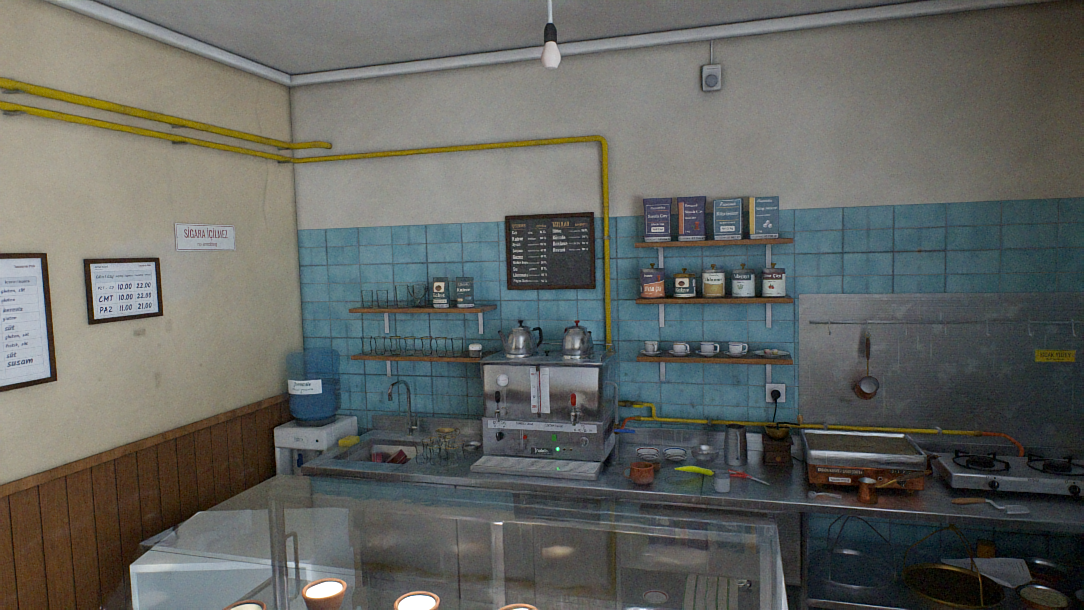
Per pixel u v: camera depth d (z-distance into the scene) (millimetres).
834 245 2966
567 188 3286
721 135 3064
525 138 3326
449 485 2881
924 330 2889
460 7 2685
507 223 3367
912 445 2655
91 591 2544
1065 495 2471
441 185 3472
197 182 3052
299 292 3755
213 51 3066
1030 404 2799
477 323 3476
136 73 2745
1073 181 2699
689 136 3104
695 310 3159
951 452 2883
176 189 2938
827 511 2446
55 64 2420
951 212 2828
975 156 2788
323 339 3745
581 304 3312
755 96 3010
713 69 3016
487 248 3427
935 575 2670
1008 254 2782
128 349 2703
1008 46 2724
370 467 3024
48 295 2377
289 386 3460
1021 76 2720
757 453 3070
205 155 3098
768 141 3010
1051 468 2512
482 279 3449
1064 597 2444
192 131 3025
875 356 2952
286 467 3532
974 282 2825
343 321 3700
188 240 2994
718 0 2687
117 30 2662
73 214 2483
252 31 2900
